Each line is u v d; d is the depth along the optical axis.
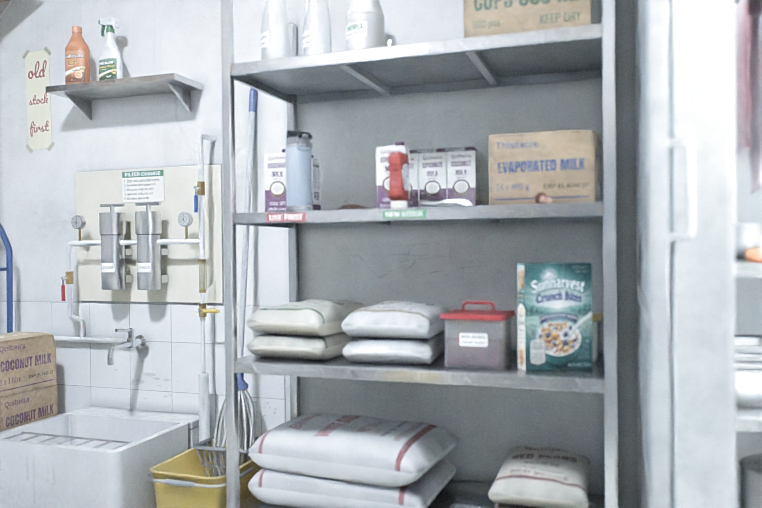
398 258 2.518
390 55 2.003
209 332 2.769
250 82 2.348
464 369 2.000
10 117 3.086
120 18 2.891
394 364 2.099
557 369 1.985
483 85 2.396
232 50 2.186
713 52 1.354
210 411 2.772
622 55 2.263
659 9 1.278
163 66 2.827
